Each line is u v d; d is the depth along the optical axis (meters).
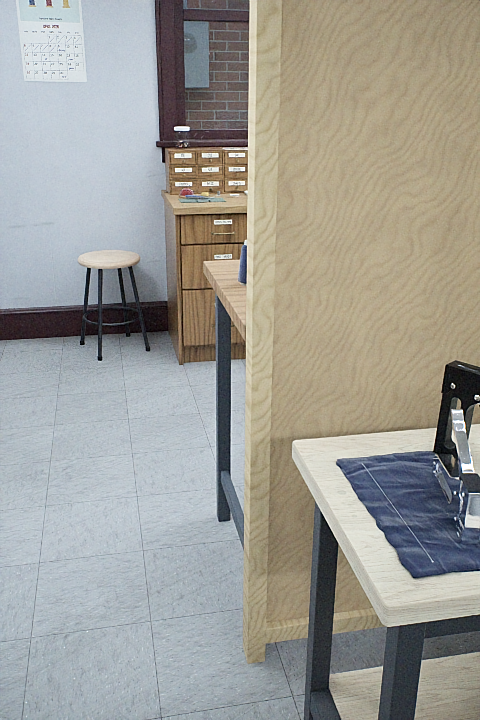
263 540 1.586
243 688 1.642
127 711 1.581
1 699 1.611
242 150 3.552
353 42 1.254
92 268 3.825
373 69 1.278
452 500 0.916
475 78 1.321
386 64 1.279
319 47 1.245
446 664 1.326
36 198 3.637
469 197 1.405
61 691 1.632
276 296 1.400
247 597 1.648
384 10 1.245
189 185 3.473
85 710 1.583
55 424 2.905
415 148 1.347
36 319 3.850
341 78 1.272
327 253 1.388
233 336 3.512
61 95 3.485
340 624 1.723
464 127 1.351
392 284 1.441
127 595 1.936
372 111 1.305
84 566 2.051
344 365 1.488
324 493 0.993
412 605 0.784
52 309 3.850
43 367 3.490
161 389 3.247
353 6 1.232
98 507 2.337
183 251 3.304
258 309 1.380
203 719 1.562
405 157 1.349
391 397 1.540
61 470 2.559
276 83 1.233
